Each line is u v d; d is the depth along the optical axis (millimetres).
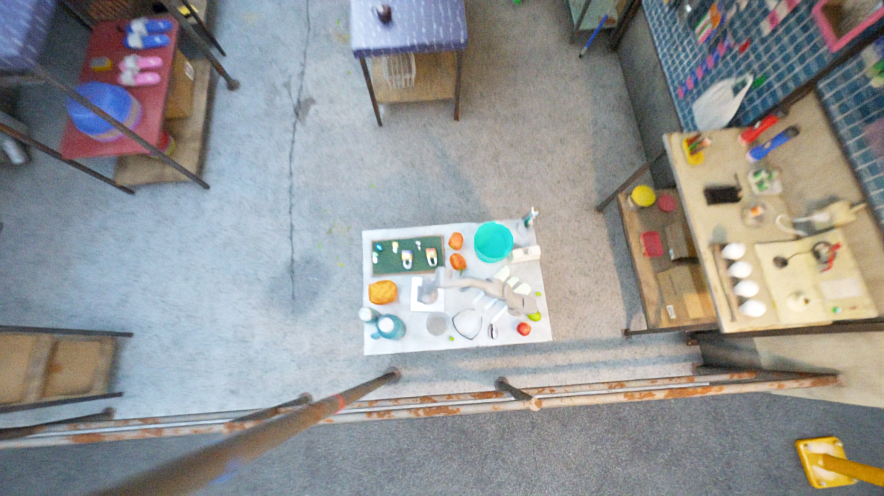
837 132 1350
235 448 508
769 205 1549
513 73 2854
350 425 2133
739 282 1421
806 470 1999
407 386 2187
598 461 2047
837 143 1353
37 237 2535
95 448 2129
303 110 2797
